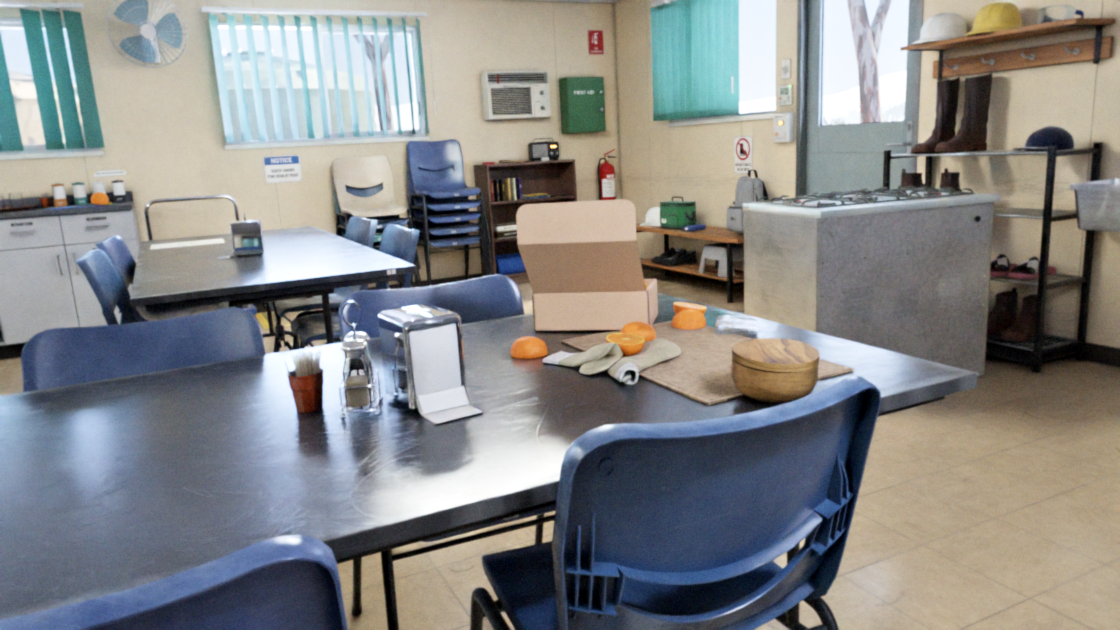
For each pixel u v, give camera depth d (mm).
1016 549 2143
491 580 1272
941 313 3468
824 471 1050
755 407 1165
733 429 888
